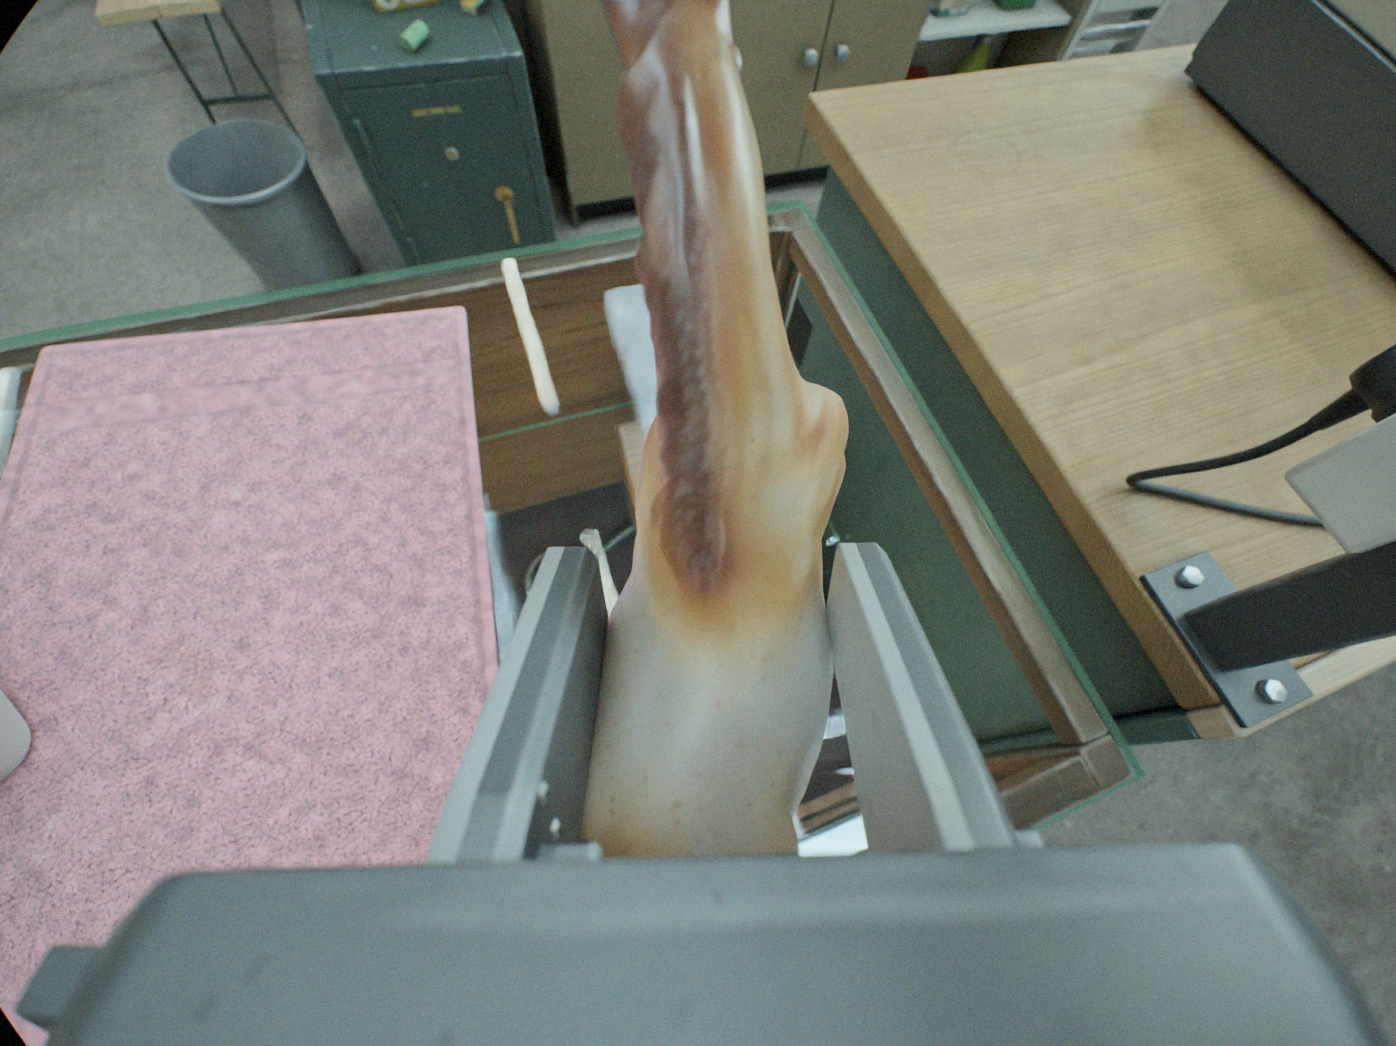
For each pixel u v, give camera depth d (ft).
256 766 0.930
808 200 6.254
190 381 1.209
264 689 0.978
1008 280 1.587
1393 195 1.685
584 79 4.554
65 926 0.824
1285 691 1.124
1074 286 1.602
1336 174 1.793
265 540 1.084
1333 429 1.469
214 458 1.142
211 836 0.886
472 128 4.204
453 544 1.114
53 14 6.476
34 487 1.085
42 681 0.952
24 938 0.812
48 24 6.389
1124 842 3.849
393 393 1.242
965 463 1.761
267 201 4.164
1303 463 0.870
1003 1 5.568
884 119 1.848
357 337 1.294
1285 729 4.278
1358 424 1.485
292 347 1.267
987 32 5.515
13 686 0.945
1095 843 3.829
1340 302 1.680
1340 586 0.925
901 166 1.754
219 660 0.990
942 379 1.751
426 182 4.413
